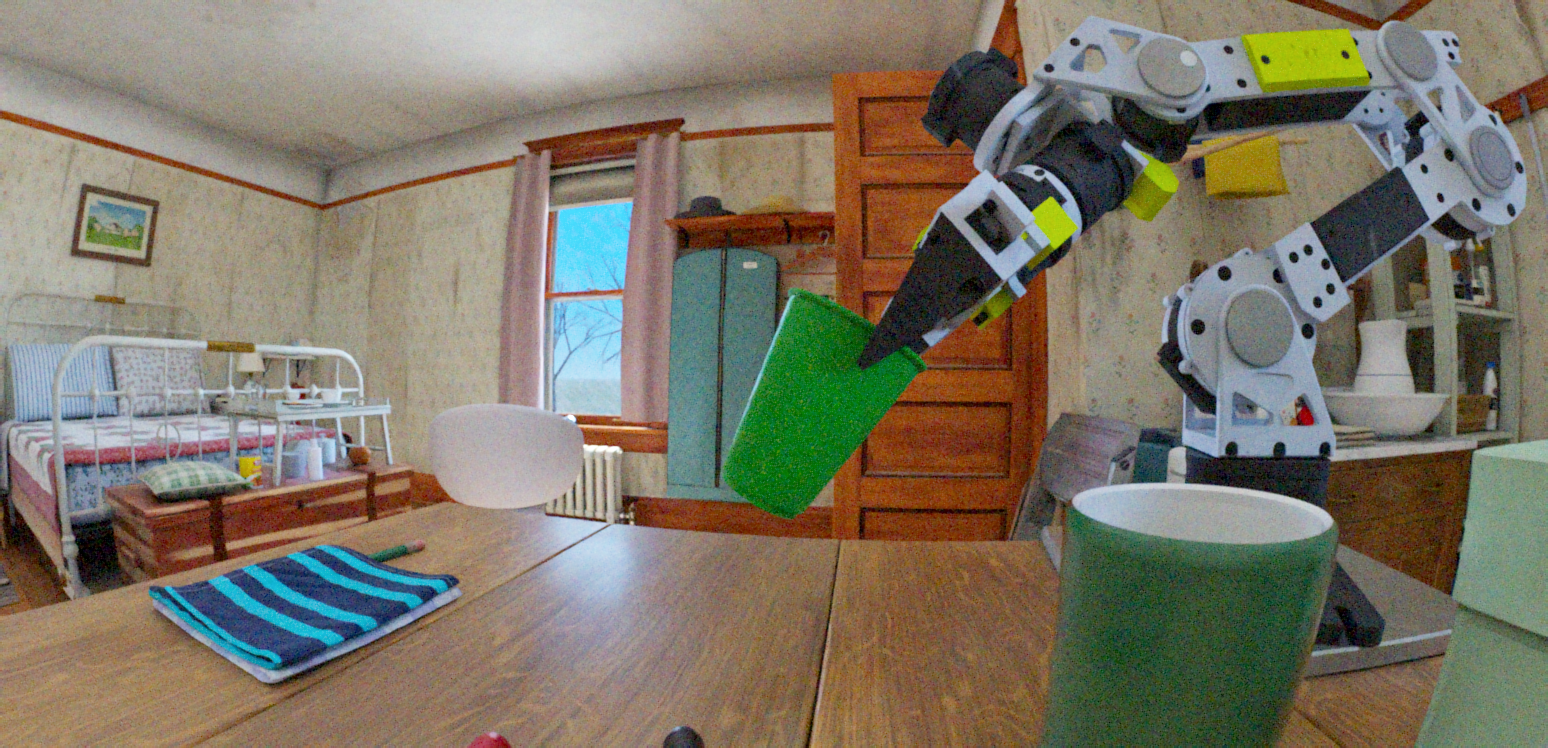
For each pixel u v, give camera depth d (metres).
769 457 0.263
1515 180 0.126
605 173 3.069
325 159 3.314
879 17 2.245
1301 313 0.213
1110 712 0.107
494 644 0.224
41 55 0.963
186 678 0.127
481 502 1.768
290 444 1.601
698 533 0.441
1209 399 0.253
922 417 1.807
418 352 3.283
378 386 3.355
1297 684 0.086
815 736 0.172
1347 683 0.131
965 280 0.212
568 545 0.390
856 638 0.252
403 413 3.308
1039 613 0.265
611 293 3.070
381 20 1.917
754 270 2.768
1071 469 1.292
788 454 0.261
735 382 2.773
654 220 2.903
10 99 0.894
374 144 3.237
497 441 1.721
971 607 0.282
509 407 1.763
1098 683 0.112
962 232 0.209
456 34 2.172
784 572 0.351
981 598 0.294
